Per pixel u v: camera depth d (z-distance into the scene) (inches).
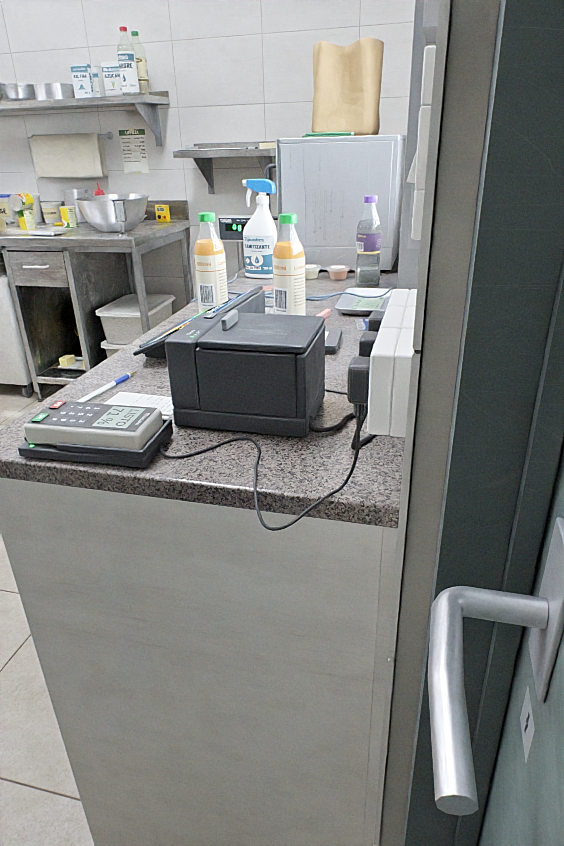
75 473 28.25
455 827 20.07
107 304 120.53
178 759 37.15
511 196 11.21
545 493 13.24
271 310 53.02
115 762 39.21
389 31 99.89
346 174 61.97
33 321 120.41
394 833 24.49
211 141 115.25
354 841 36.19
